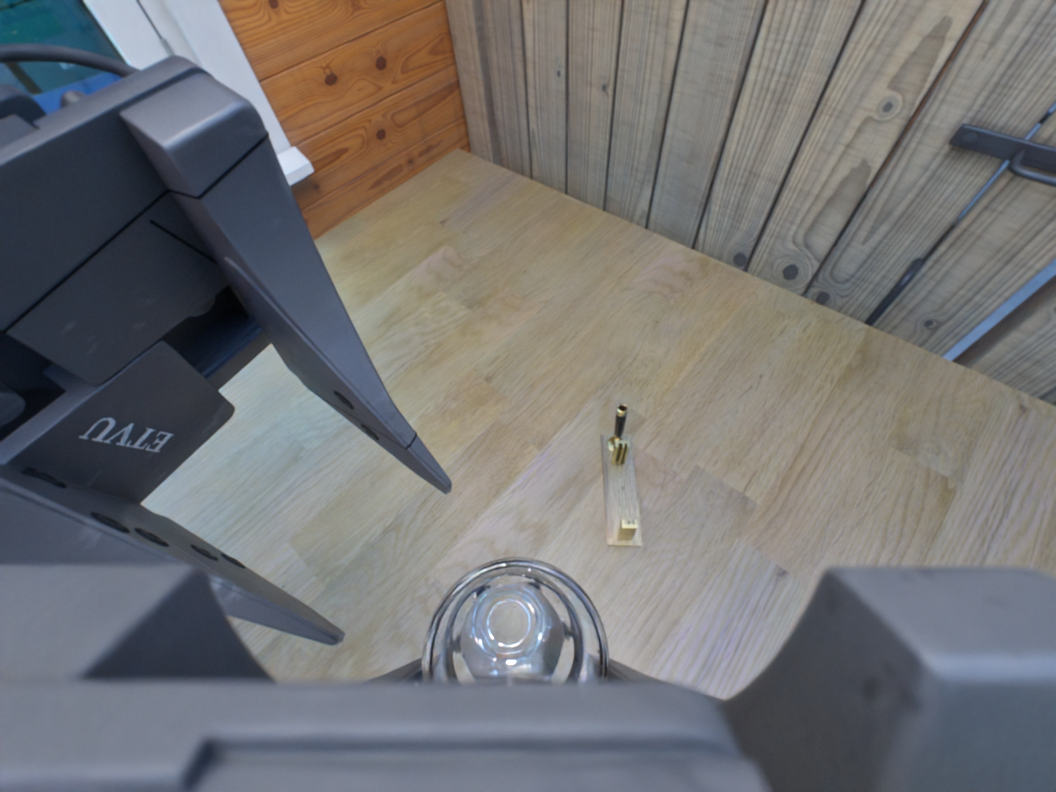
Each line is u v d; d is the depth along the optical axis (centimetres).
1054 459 51.8
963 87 49.0
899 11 48.7
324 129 88.3
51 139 7.5
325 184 94.4
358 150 95.5
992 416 55.2
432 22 91.8
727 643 44.6
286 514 55.6
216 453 61.2
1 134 7.6
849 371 60.2
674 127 74.4
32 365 10.7
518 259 77.3
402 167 105.2
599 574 49.0
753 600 46.5
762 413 57.9
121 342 10.7
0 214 7.5
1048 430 53.7
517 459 57.1
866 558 47.8
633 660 44.5
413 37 90.8
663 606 46.9
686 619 46.1
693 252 74.8
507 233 81.2
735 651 44.2
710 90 66.9
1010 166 47.0
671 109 72.8
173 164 8.3
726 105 66.7
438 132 107.0
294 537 54.0
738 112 66.2
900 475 52.2
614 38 71.8
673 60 67.8
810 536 49.4
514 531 52.3
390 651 46.6
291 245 10.9
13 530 8.3
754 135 66.7
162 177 9.3
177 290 11.2
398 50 90.1
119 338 10.6
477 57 94.1
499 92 96.1
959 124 51.1
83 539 9.1
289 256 10.9
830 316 65.4
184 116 8.3
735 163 71.3
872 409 57.0
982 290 59.6
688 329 66.2
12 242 7.9
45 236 8.2
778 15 55.9
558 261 76.2
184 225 10.4
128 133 8.4
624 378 62.4
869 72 53.5
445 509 54.4
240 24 70.7
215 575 10.9
